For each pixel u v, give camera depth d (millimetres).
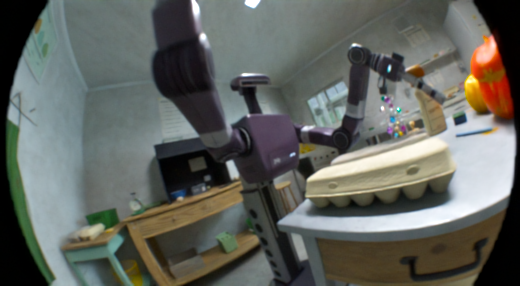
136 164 1250
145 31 861
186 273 892
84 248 274
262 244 694
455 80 661
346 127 476
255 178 584
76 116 730
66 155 522
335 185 236
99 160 969
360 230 151
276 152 567
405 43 1145
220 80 2242
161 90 176
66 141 539
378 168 178
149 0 592
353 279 180
